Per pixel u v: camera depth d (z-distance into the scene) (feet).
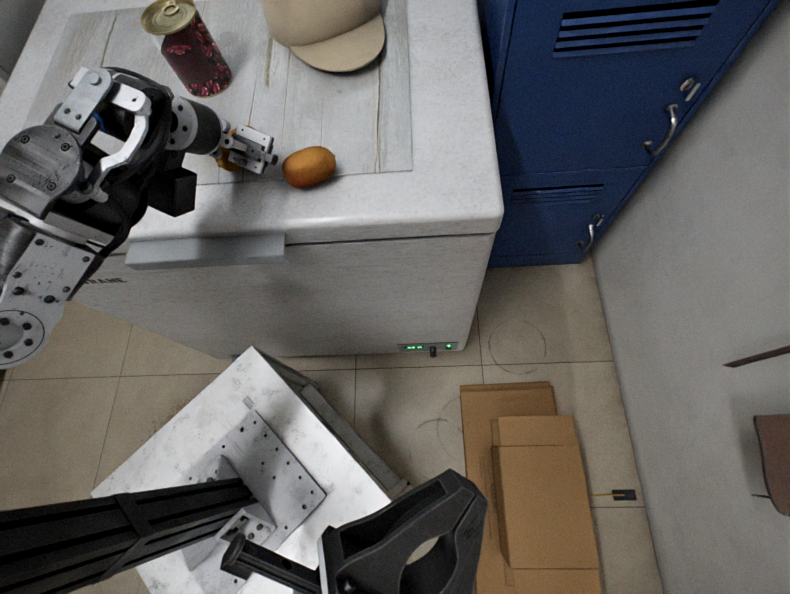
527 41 2.046
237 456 2.564
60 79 2.218
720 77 2.256
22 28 2.492
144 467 2.620
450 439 3.966
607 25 3.485
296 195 1.805
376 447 3.998
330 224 1.754
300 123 1.949
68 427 4.338
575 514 3.138
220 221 1.788
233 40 2.215
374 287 2.459
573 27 3.497
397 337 3.564
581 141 2.722
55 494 4.094
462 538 0.691
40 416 4.410
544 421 3.402
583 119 2.539
